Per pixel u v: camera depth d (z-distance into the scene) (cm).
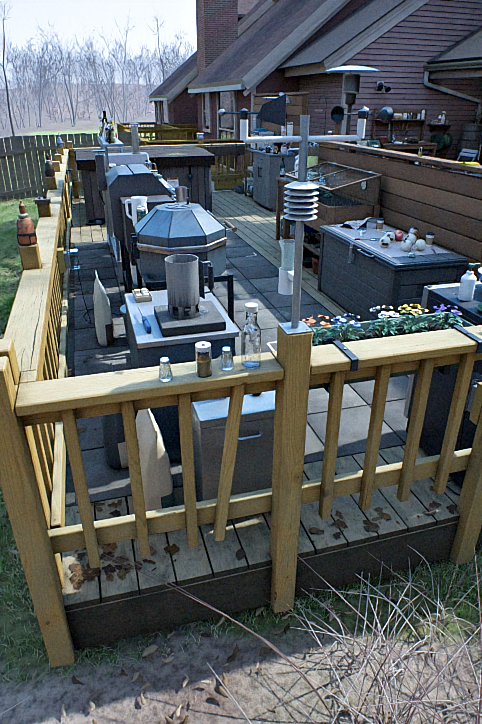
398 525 228.1
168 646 214.6
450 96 1108.4
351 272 437.5
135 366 269.9
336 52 1000.0
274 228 752.6
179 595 205.8
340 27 1143.7
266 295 496.1
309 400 323.7
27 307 217.2
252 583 214.5
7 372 144.9
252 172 942.1
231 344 248.6
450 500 242.0
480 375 224.8
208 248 309.4
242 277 546.4
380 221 455.1
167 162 773.6
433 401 260.7
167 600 205.2
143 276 316.4
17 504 161.1
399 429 295.0
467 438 238.4
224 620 228.7
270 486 228.9
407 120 1099.2
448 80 1092.0
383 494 246.4
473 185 379.2
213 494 221.9
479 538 245.4
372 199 500.6
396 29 1018.1
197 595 208.7
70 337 411.4
